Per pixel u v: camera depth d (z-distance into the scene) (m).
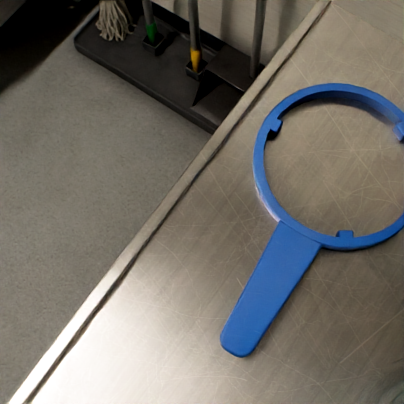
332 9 0.570
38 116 1.556
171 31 1.581
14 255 1.436
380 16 1.028
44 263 1.427
